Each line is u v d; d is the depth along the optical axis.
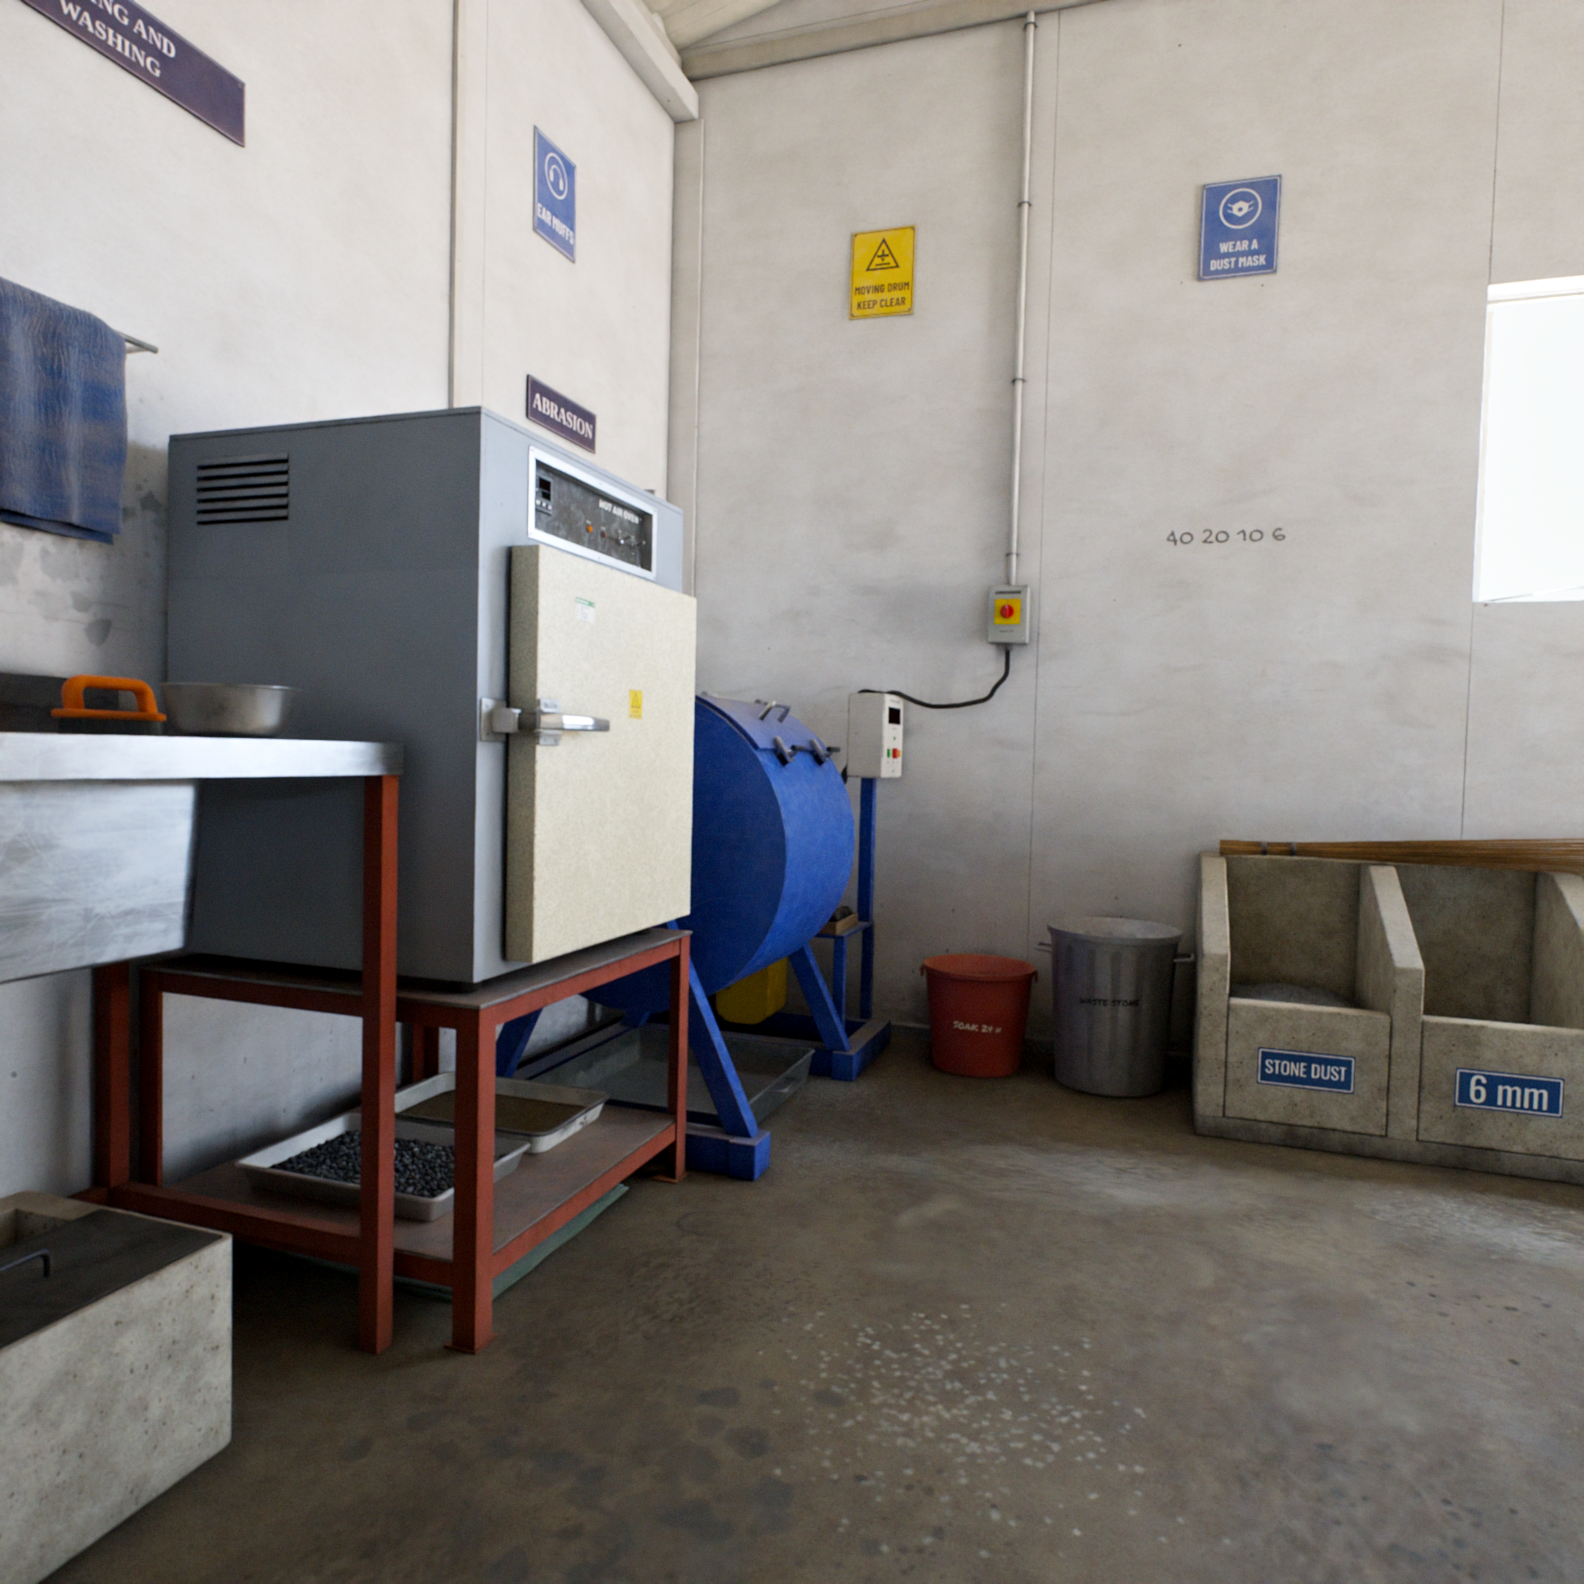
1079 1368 1.525
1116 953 2.725
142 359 1.709
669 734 1.978
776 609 3.379
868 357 3.259
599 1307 1.658
